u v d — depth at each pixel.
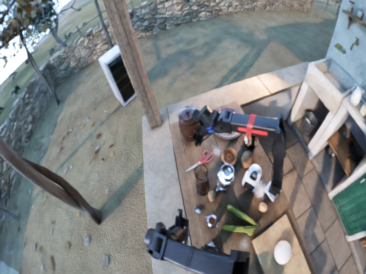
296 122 1.639
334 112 0.896
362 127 0.580
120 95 2.467
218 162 0.852
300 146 1.500
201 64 2.981
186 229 0.548
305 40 3.125
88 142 2.290
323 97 1.009
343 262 0.571
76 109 3.067
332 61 1.087
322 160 1.233
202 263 0.267
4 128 1.968
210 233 0.632
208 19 4.826
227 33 3.792
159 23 4.669
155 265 0.688
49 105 3.814
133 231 1.359
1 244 1.025
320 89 1.031
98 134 2.326
